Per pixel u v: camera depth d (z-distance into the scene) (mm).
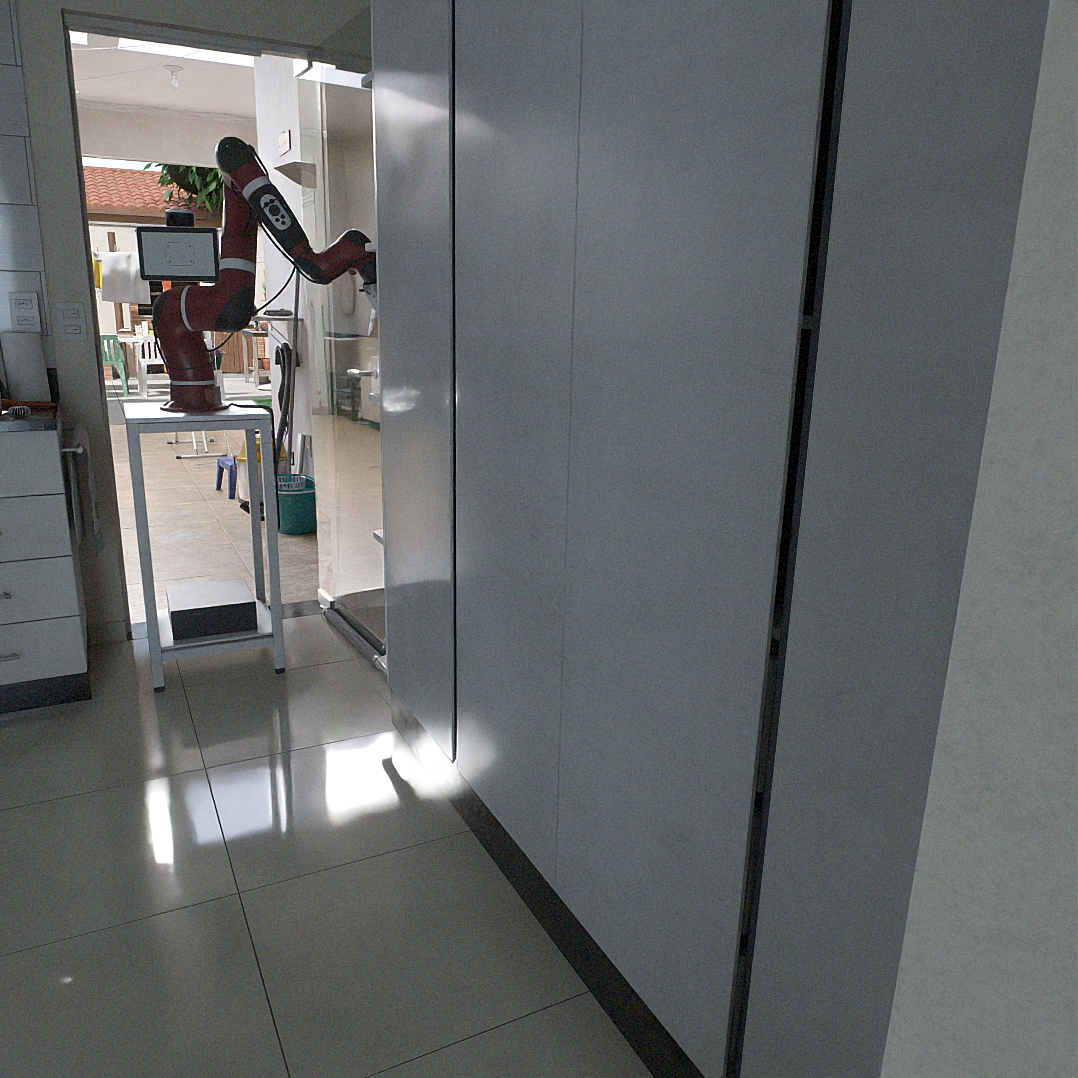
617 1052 1468
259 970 1631
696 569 1128
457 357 1778
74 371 2893
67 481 2747
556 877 1607
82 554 3042
